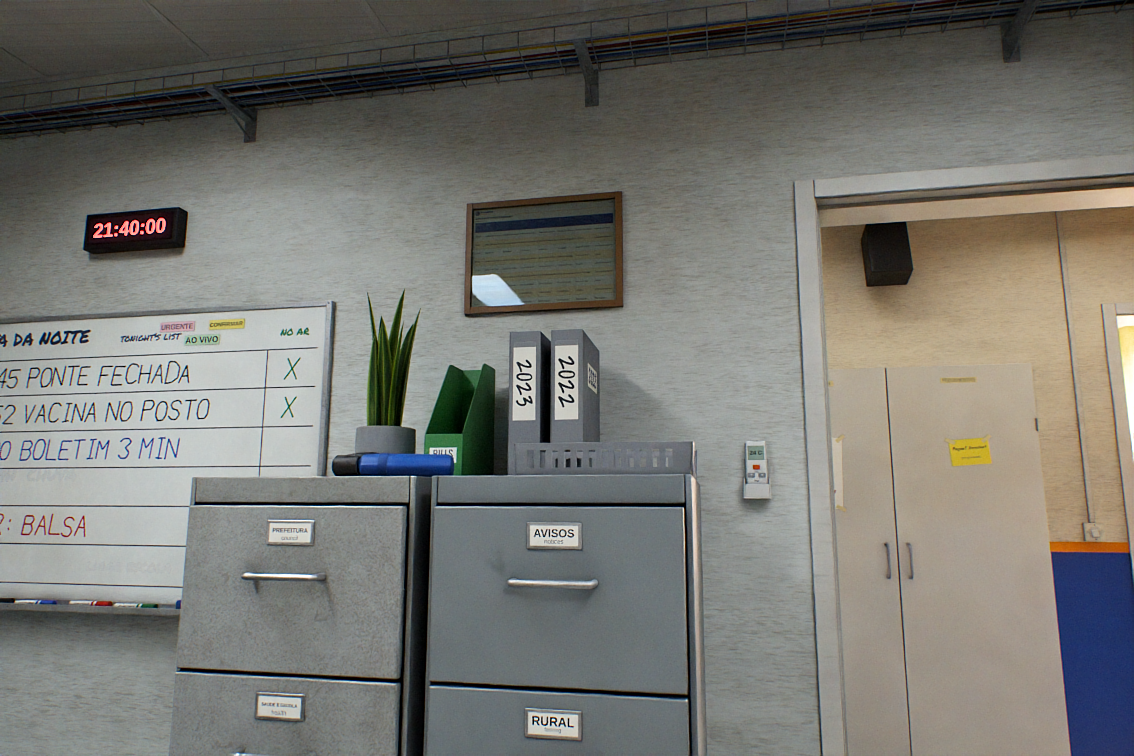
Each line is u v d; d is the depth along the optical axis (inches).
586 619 48.64
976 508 116.20
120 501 87.12
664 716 46.73
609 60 80.42
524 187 83.72
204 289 90.15
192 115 91.82
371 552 52.36
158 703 82.78
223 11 86.10
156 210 91.27
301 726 51.39
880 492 119.38
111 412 89.31
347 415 83.68
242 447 85.01
